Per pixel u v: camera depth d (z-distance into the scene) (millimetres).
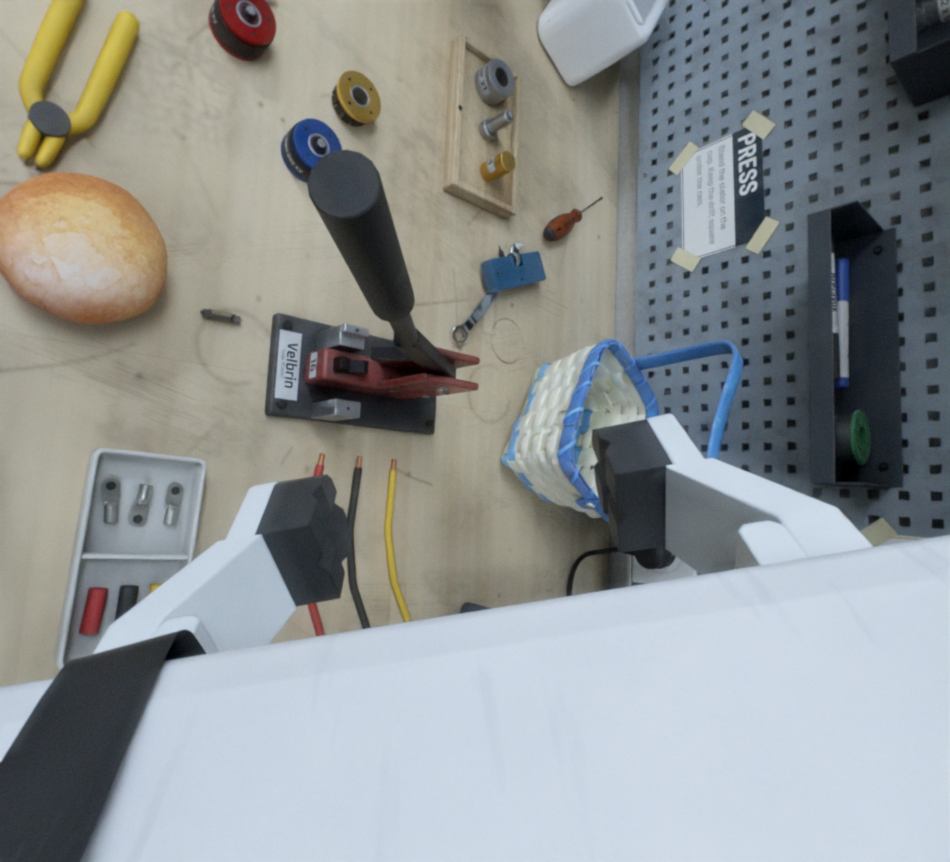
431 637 62
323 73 561
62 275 373
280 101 531
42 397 405
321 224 552
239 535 97
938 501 539
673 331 762
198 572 90
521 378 723
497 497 686
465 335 652
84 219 377
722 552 90
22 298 400
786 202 670
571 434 589
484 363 683
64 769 53
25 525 395
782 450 646
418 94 637
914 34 516
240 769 53
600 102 863
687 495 92
